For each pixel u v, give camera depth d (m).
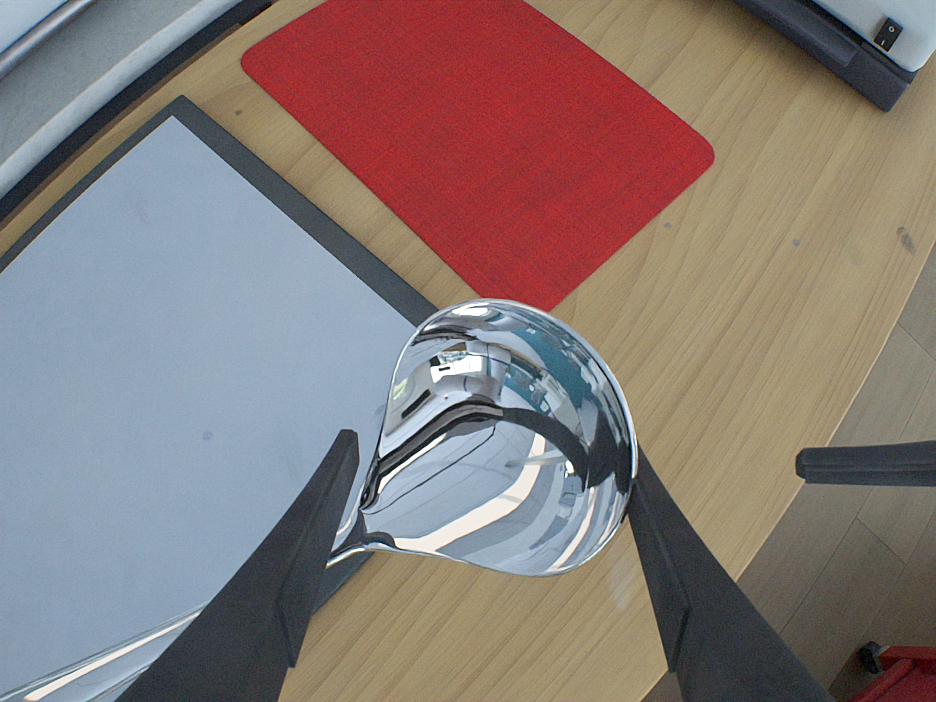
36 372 0.422
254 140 0.497
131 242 0.457
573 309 0.453
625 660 0.376
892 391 1.361
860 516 1.265
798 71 0.538
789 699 0.082
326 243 0.458
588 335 0.446
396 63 0.523
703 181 0.491
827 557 1.236
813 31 0.495
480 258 0.463
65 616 0.366
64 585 0.373
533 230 0.471
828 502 1.276
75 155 1.547
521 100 0.511
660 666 0.374
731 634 0.098
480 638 0.380
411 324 0.438
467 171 0.487
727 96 0.522
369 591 0.389
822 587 1.215
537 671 0.374
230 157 0.482
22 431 0.407
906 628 1.175
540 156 0.493
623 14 0.552
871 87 0.511
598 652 0.377
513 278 0.458
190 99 0.513
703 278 0.463
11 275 0.448
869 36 0.476
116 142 0.498
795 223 0.481
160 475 0.401
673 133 0.504
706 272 0.464
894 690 0.937
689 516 0.406
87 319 0.436
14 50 0.423
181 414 0.415
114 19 0.551
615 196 0.482
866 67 0.500
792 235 0.477
